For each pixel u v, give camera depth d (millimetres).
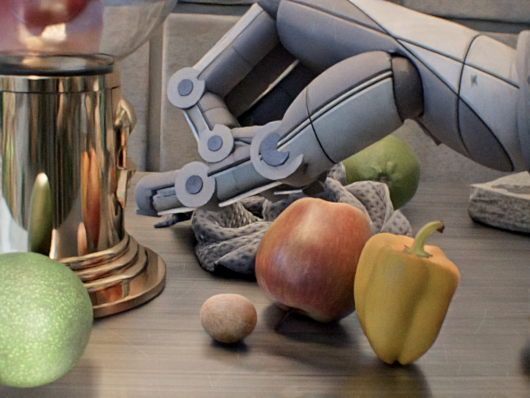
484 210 644
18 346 334
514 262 568
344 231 430
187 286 496
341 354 419
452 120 305
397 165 630
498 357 424
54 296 342
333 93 309
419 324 392
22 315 335
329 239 427
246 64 346
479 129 302
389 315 388
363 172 630
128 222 609
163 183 348
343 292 426
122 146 466
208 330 419
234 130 339
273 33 342
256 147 328
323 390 382
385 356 403
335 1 325
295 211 440
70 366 353
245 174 334
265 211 550
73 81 433
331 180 557
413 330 394
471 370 408
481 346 436
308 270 422
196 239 580
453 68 300
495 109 296
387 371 404
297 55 348
